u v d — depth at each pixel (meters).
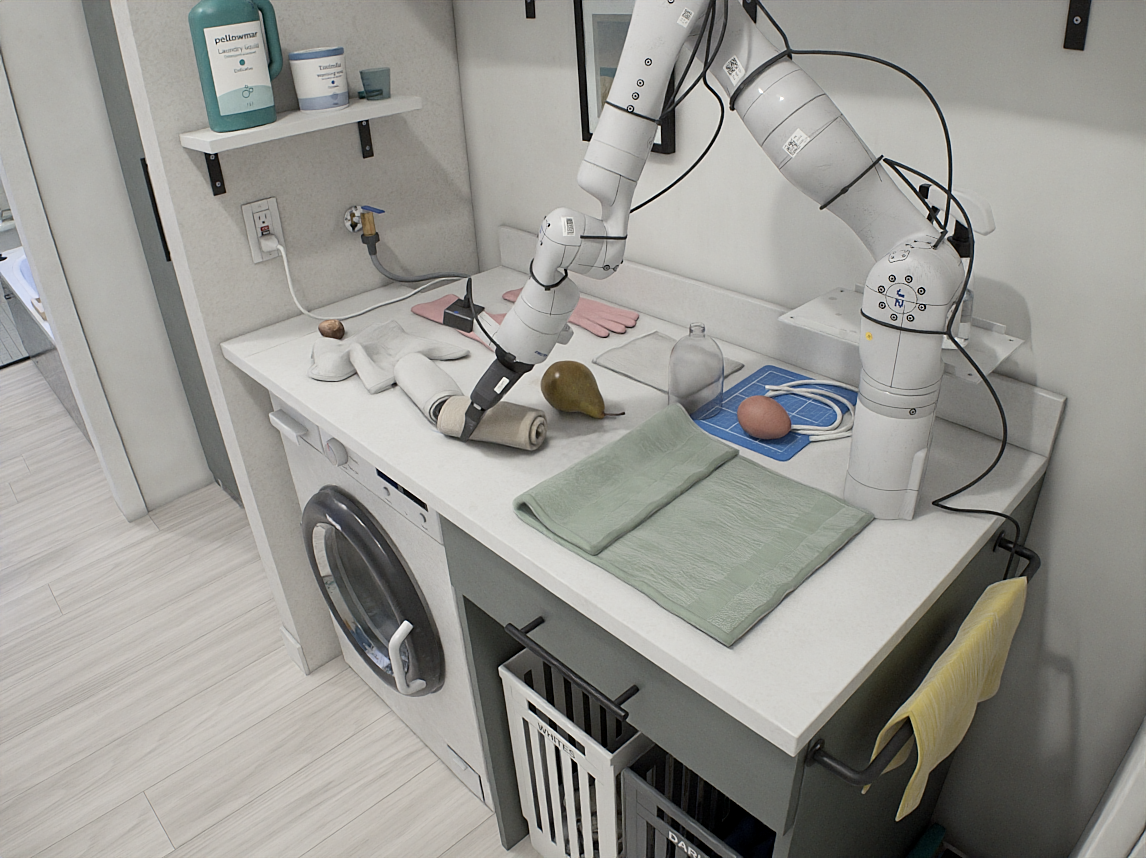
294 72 1.381
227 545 2.453
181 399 2.578
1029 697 1.251
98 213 2.200
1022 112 0.937
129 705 1.904
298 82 1.388
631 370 1.335
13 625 2.157
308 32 1.443
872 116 1.085
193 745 1.800
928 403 0.896
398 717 1.864
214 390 1.626
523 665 1.347
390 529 1.403
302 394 1.334
